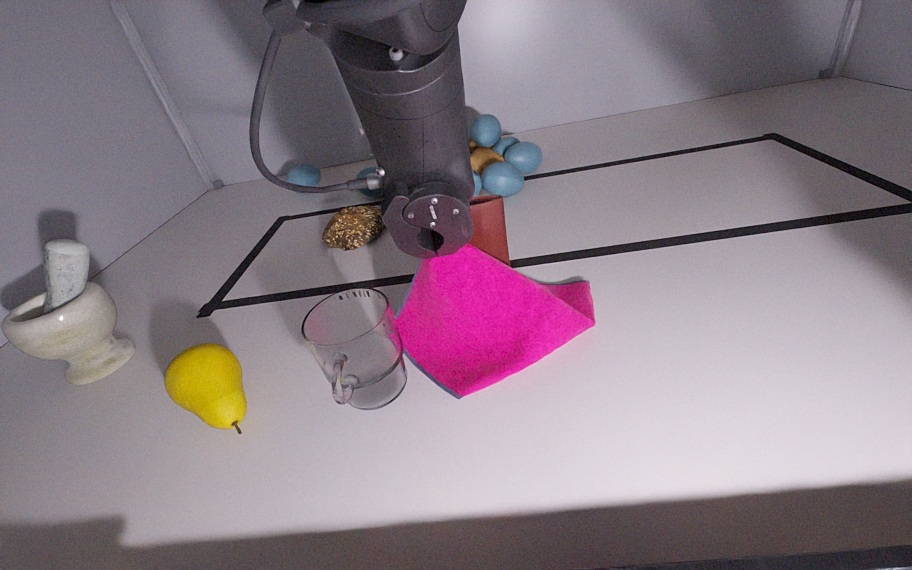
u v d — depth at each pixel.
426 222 0.311
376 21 0.165
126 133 0.899
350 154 1.097
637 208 0.626
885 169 0.591
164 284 0.700
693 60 0.973
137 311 0.639
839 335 0.370
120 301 0.677
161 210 0.964
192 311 0.609
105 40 0.880
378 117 0.226
